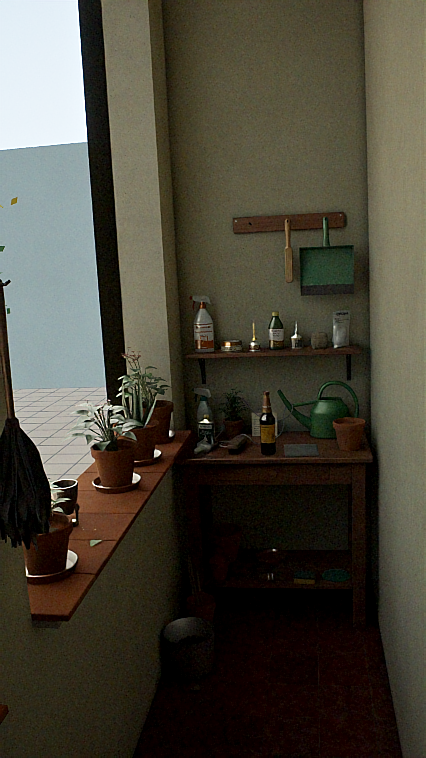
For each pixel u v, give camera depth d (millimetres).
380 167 2452
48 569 1620
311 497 3315
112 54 2771
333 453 2842
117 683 2076
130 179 2857
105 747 1936
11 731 1343
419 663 1778
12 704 1354
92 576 1633
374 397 2969
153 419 2616
